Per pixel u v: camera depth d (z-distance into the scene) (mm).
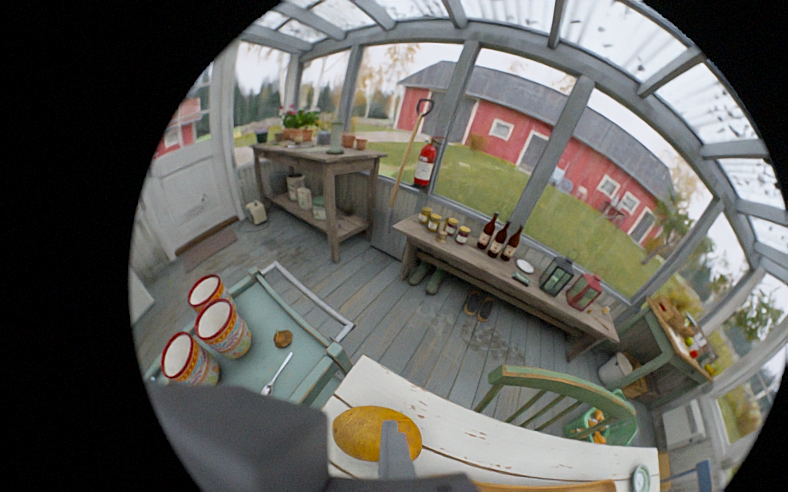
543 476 199
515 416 367
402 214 1443
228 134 539
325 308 331
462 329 1234
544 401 991
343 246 1422
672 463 505
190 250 596
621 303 1206
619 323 1307
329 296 1044
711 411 452
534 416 366
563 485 170
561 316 1078
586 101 603
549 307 1034
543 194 5879
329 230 1062
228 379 149
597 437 804
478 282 1319
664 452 616
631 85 423
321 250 1296
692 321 631
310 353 270
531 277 1164
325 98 47731
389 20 433
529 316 1556
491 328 1322
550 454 232
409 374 896
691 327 856
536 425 857
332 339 291
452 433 234
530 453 231
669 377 1076
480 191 4013
